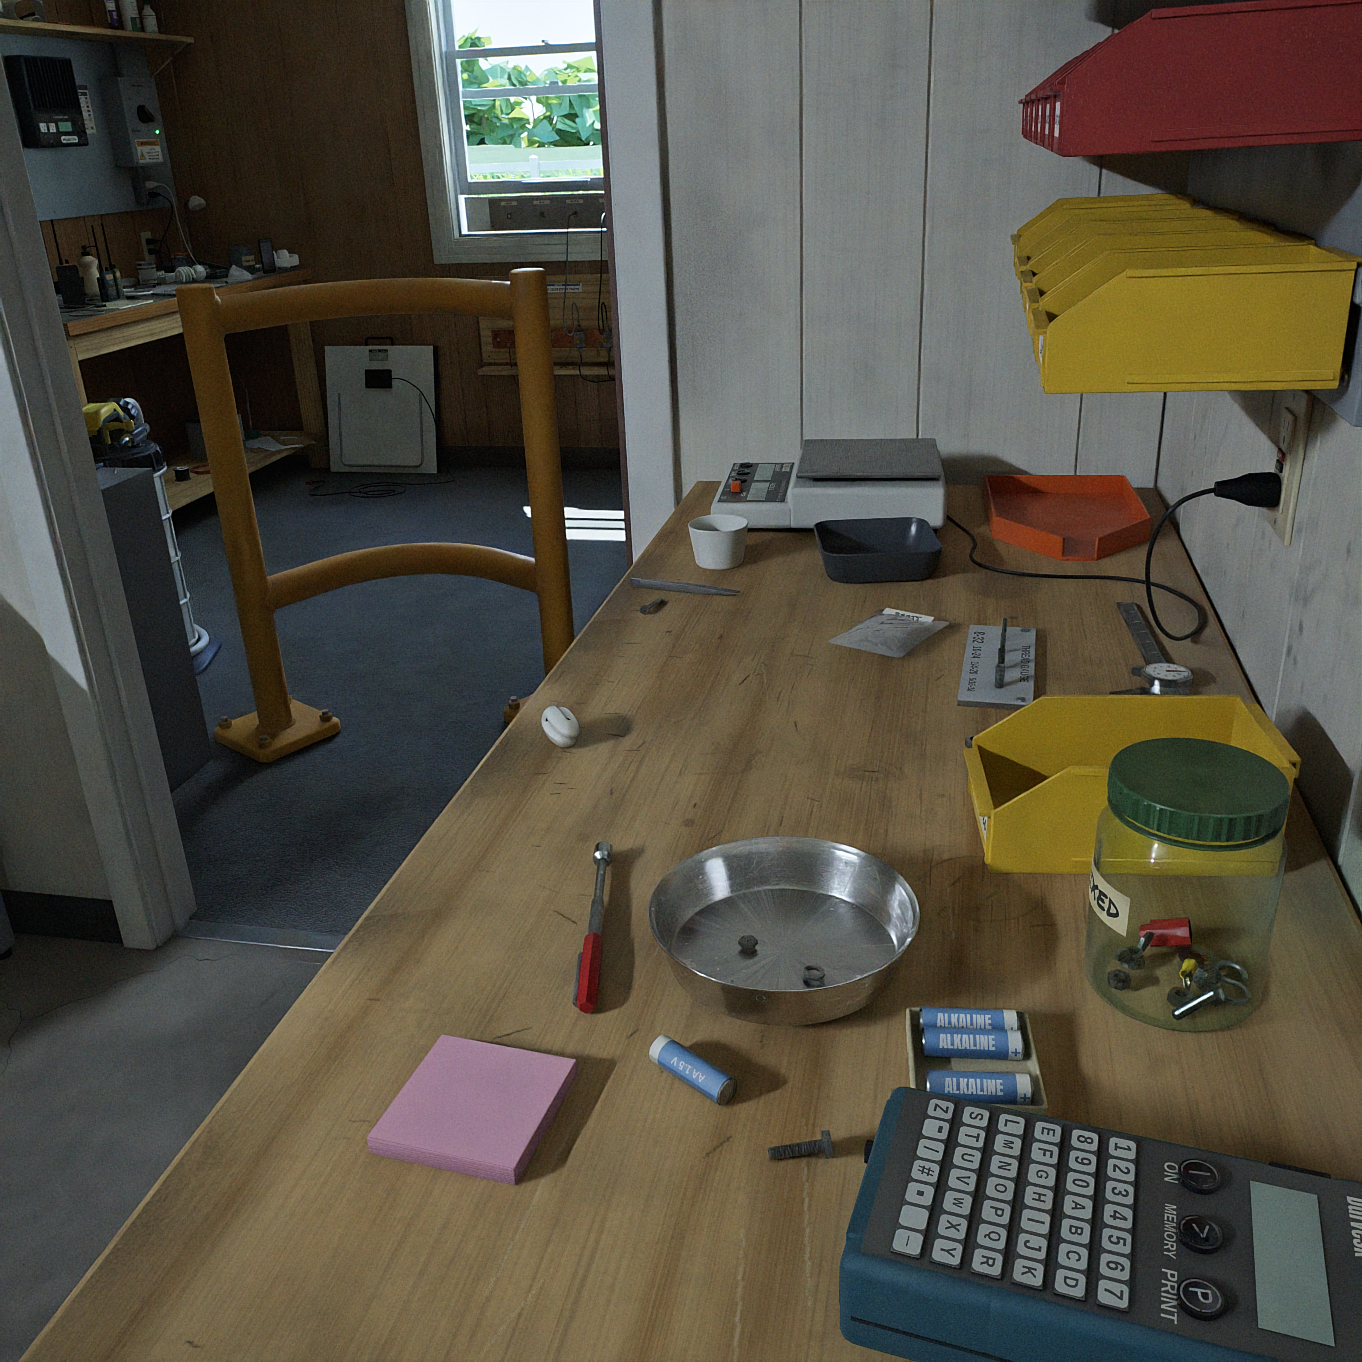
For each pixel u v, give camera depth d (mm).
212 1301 524
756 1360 489
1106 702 851
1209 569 1247
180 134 5272
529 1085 620
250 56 5084
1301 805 857
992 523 1426
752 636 1181
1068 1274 460
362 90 5044
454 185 5166
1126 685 1047
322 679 3437
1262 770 638
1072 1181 500
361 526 4793
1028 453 1630
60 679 2097
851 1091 622
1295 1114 596
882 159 1528
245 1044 2051
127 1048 2054
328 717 3097
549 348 2775
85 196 4826
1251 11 708
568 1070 629
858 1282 472
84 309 4189
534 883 807
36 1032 2101
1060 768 874
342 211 5257
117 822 2197
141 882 2259
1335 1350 429
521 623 3770
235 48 5084
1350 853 773
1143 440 1594
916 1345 475
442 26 4951
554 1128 607
